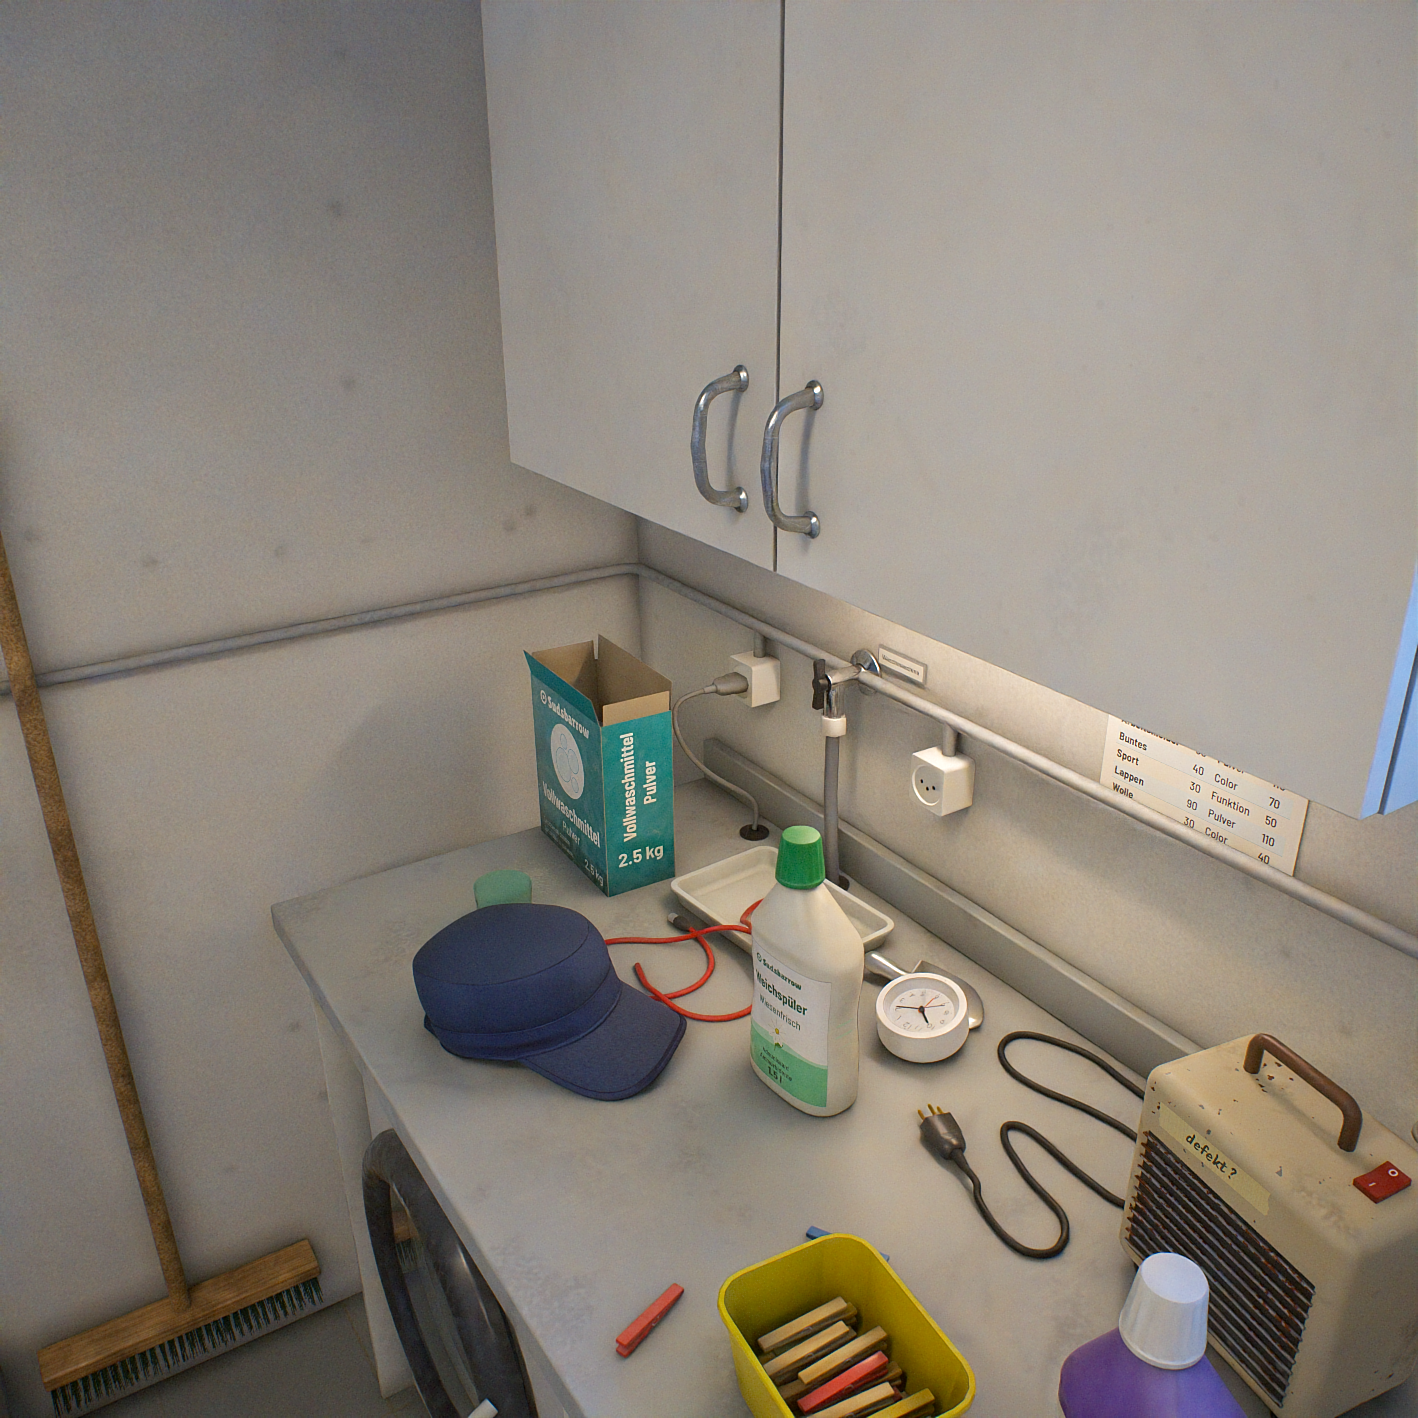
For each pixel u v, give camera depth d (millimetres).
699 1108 1189
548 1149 1140
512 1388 1293
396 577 1692
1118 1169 1111
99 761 1557
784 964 1135
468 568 1746
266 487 1556
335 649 1679
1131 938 1222
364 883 1567
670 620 1853
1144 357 659
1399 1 510
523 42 1142
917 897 1466
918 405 813
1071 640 748
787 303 904
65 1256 1759
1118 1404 670
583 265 1142
